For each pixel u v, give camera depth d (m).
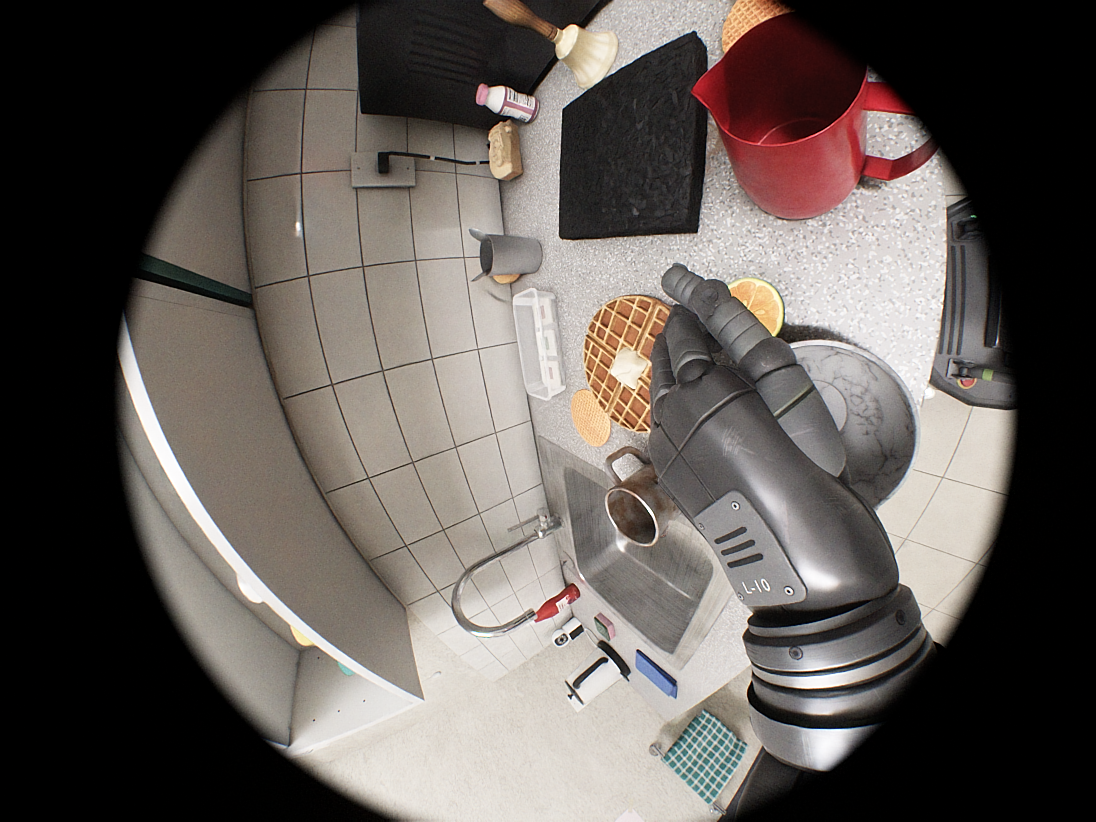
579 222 0.265
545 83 0.234
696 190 0.159
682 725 0.488
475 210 0.418
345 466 0.364
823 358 0.121
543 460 0.621
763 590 0.052
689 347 0.088
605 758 0.425
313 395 0.314
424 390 0.442
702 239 0.185
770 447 0.057
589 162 0.218
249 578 0.119
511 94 0.230
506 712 0.605
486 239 0.346
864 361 0.091
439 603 0.525
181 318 0.094
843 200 0.084
